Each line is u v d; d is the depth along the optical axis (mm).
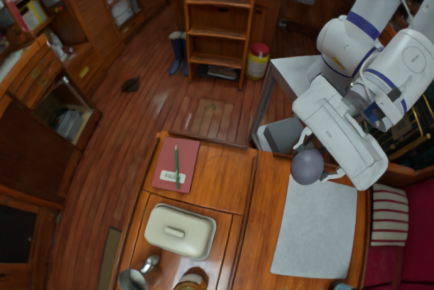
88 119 1277
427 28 167
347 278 328
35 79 677
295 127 1104
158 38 1985
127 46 1942
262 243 389
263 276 352
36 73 675
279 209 426
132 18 1839
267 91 819
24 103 640
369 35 242
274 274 353
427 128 426
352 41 270
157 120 1418
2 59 592
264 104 930
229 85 1588
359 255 354
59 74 956
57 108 1351
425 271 335
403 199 592
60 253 898
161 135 517
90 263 904
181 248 333
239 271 359
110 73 1710
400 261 520
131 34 1962
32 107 707
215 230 404
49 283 756
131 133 1365
